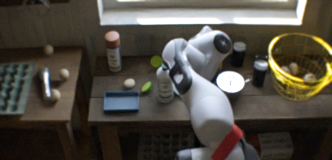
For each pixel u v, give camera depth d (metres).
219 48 1.289
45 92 1.768
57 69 1.902
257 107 1.828
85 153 2.351
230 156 1.010
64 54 1.967
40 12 1.887
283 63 2.008
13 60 1.948
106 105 1.845
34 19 1.801
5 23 1.923
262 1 1.942
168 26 1.929
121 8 1.973
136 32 1.954
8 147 2.376
